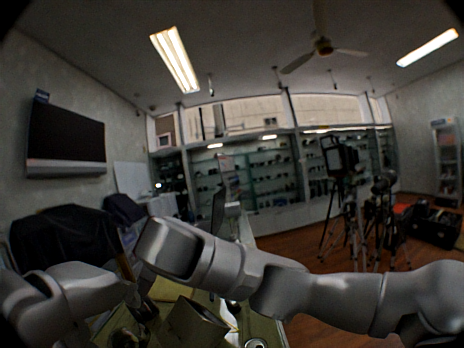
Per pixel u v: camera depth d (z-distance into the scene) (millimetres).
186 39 1083
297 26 1025
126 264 1010
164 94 2014
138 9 574
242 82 2153
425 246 838
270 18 939
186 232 127
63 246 469
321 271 1357
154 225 119
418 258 779
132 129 1974
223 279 120
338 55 1436
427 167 1747
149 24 764
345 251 1544
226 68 1725
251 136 2475
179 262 114
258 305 128
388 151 2712
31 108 373
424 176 1850
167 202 1969
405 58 1110
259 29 1087
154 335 195
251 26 1041
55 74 549
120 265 1009
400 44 824
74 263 98
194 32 1017
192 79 1956
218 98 2588
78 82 856
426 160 1755
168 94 2049
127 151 1819
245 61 1624
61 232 491
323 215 2552
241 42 1267
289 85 2383
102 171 1209
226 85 2175
